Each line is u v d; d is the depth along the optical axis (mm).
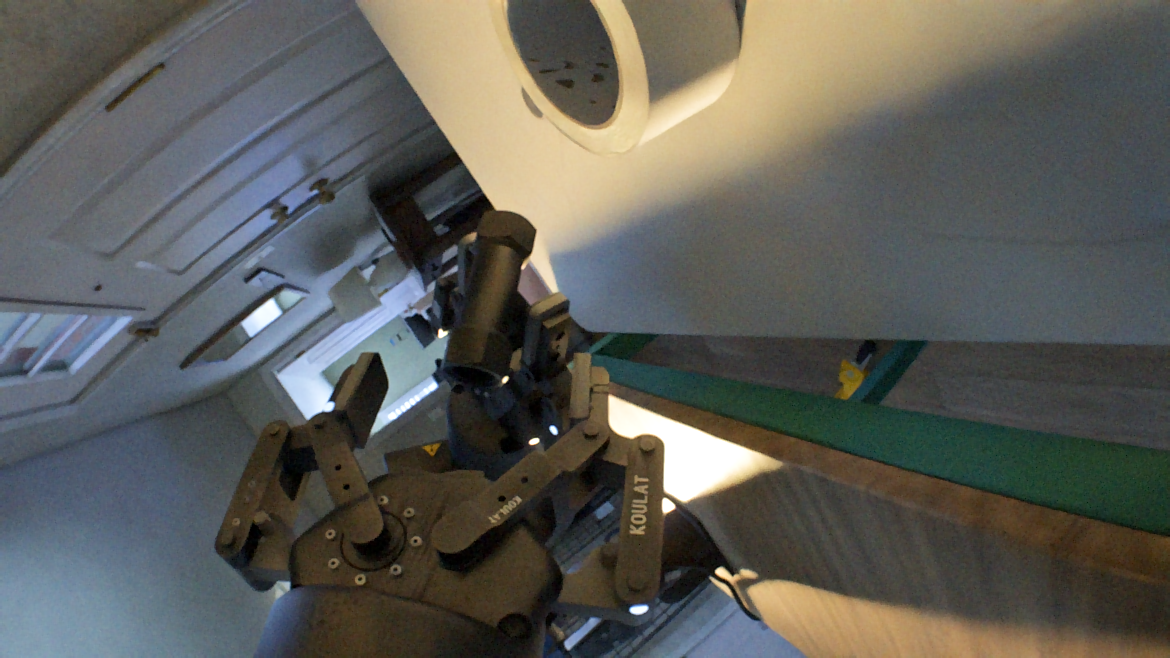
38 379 869
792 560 308
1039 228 97
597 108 189
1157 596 66
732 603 2121
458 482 153
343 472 148
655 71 135
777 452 238
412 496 149
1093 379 683
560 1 184
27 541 944
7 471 1004
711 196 218
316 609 93
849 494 190
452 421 331
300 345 3355
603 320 472
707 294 277
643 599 120
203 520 2044
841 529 216
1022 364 837
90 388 1189
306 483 177
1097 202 79
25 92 343
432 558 132
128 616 1192
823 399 254
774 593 410
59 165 489
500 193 496
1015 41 77
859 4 105
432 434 3620
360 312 2493
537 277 4003
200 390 2545
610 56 201
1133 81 57
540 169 368
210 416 2784
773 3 127
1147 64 52
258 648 92
